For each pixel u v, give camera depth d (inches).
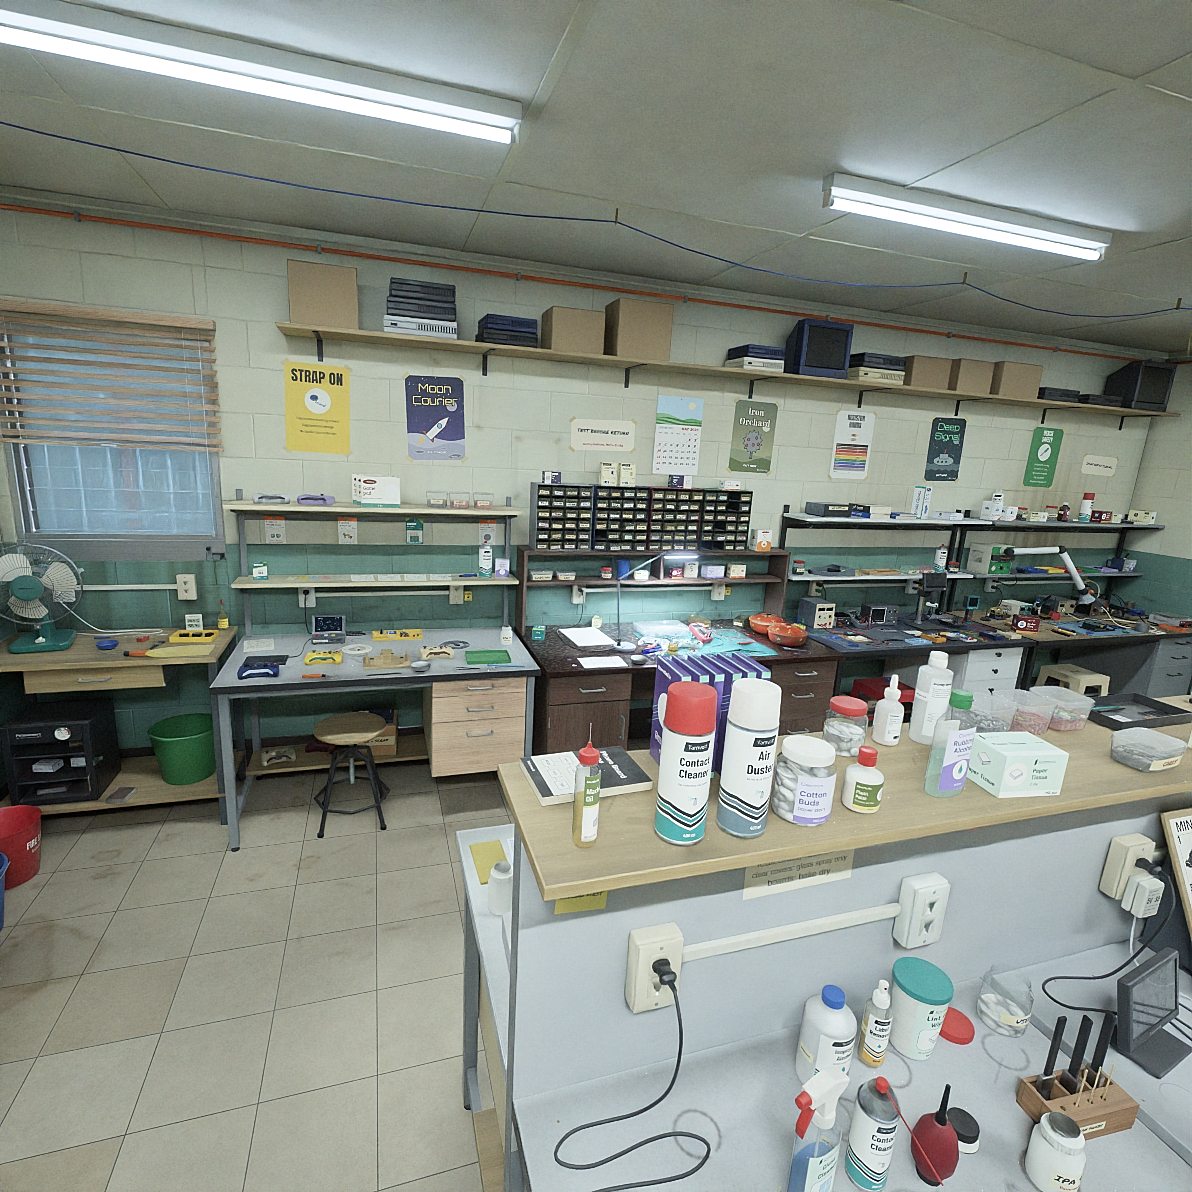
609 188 87.34
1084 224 90.79
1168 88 58.03
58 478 113.14
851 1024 37.99
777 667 129.74
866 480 160.49
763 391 146.32
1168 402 181.39
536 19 53.35
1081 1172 33.46
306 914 94.30
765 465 150.80
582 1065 38.49
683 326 137.15
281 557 123.60
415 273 119.32
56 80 67.22
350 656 116.15
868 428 157.06
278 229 110.32
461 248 118.54
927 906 42.49
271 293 113.17
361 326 118.63
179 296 109.27
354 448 123.08
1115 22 49.95
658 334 125.84
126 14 55.66
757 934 39.90
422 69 61.52
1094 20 49.85
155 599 118.73
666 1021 39.74
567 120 69.67
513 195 91.69
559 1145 34.96
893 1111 32.72
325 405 119.77
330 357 118.27
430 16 53.71
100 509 116.22
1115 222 89.45
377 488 117.08
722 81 60.77
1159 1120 38.30
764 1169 34.51
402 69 61.70
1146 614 187.66
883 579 169.34
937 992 40.18
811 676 132.91
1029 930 49.01
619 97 64.53
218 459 118.98
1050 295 128.32
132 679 104.21
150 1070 70.36
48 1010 76.80
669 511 142.43
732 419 145.59
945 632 153.32
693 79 60.70
